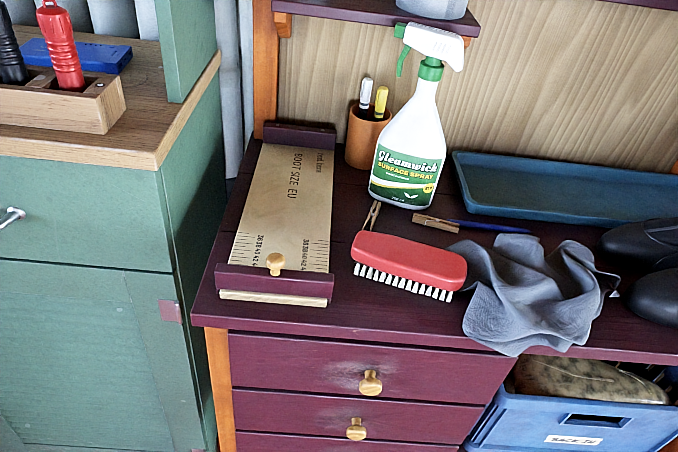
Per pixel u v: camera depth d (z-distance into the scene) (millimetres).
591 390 702
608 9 692
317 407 658
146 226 574
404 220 698
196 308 526
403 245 585
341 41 729
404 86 777
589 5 689
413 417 674
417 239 667
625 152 855
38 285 652
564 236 715
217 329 566
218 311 526
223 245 610
